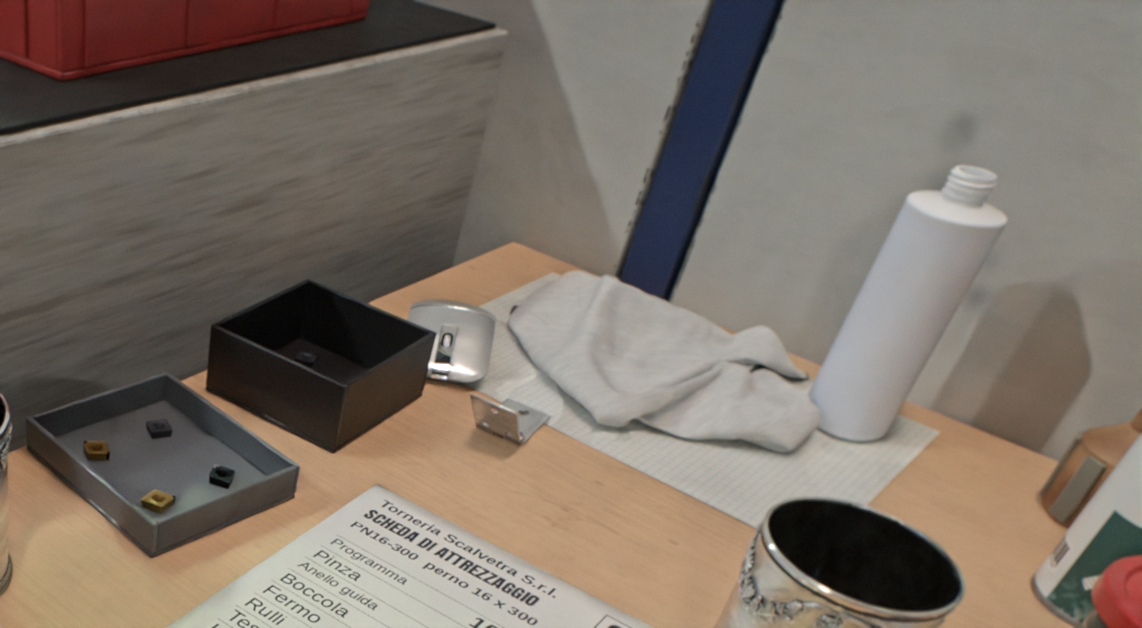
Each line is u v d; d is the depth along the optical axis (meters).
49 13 0.621
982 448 0.704
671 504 0.627
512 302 0.814
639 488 0.637
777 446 0.673
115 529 0.570
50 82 0.637
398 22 0.811
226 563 0.555
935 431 0.714
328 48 0.741
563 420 0.688
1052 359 0.681
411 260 0.906
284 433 0.653
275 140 0.713
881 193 0.708
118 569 0.545
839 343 0.678
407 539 0.581
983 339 0.703
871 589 0.485
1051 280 0.665
